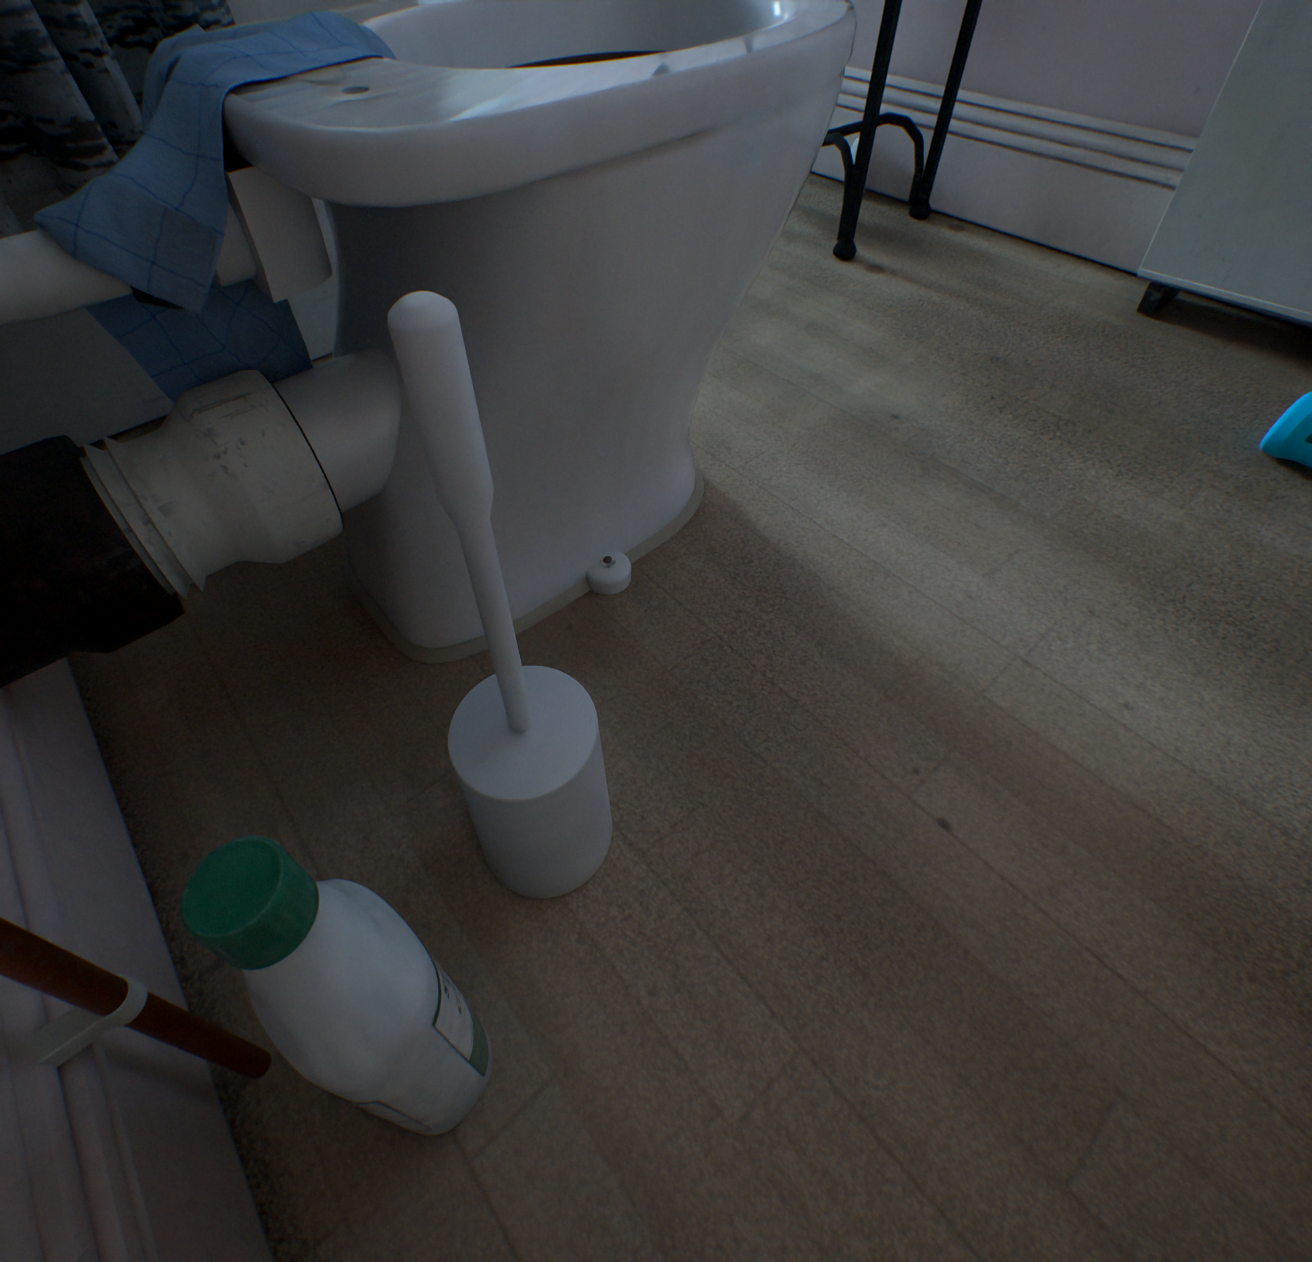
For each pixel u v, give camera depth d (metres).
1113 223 1.110
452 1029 0.334
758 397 0.914
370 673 0.628
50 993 0.279
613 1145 0.399
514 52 0.597
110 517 0.426
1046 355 0.967
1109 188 1.093
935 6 1.178
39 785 0.431
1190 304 1.056
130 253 0.377
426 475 0.521
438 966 0.336
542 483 0.579
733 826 0.524
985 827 0.519
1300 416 0.753
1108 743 0.563
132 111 0.605
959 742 0.567
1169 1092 0.409
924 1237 0.370
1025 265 1.161
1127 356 0.960
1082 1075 0.415
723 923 0.478
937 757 0.559
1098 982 0.448
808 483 0.793
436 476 0.271
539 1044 0.433
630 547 0.713
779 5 0.544
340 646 0.650
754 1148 0.396
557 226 0.390
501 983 0.457
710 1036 0.434
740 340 1.015
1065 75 1.086
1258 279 0.908
